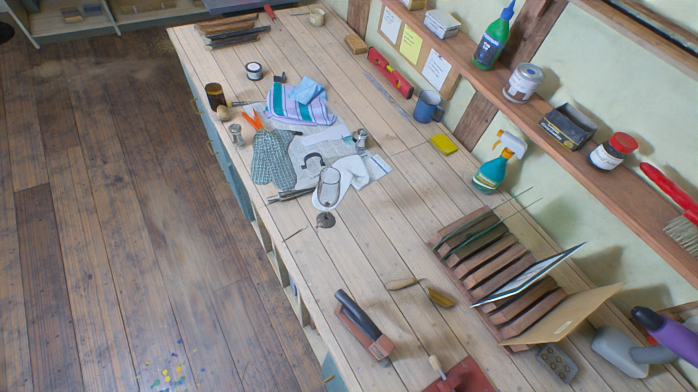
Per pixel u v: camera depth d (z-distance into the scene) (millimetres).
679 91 639
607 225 861
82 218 1772
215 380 1445
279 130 1083
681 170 683
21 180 1848
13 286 1547
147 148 2079
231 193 1978
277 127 1100
